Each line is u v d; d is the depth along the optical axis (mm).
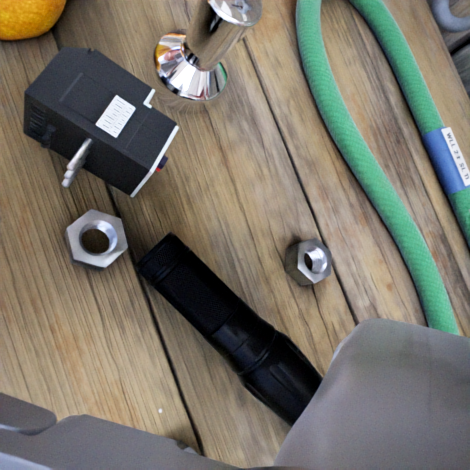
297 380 227
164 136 221
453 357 68
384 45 406
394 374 62
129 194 248
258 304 274
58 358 211
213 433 239
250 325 229
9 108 231
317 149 336
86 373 216
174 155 273
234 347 225
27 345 206
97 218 223
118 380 222
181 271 221
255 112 315
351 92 375
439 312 330
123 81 218
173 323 244
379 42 414
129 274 239
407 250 338
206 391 243
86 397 213
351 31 398
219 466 68
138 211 251
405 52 397
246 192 292
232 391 251
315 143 337
